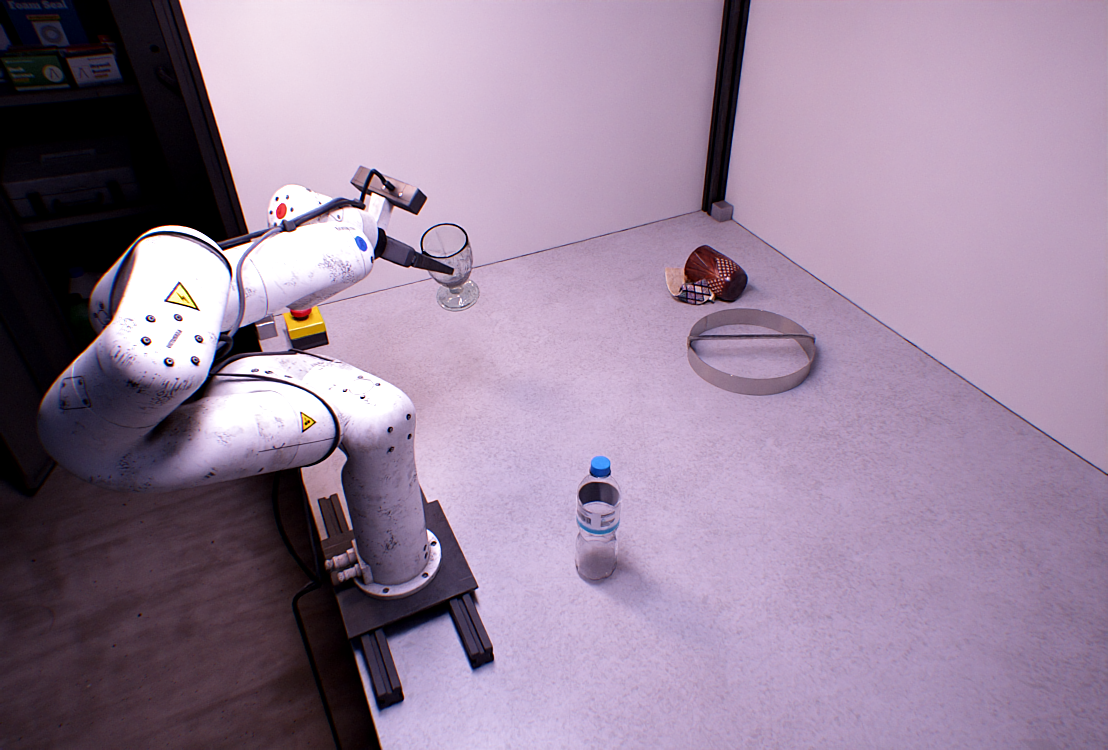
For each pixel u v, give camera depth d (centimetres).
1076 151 122.4
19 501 244.2
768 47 175.1
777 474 132.9
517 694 103.6
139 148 278.6
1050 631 110.1
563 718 101.0
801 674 105.1
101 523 236.3
